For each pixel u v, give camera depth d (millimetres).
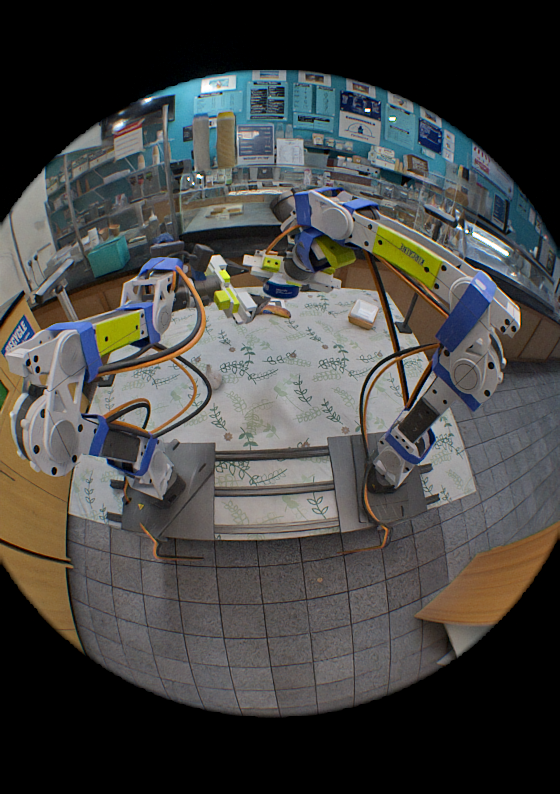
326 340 824
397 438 373
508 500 1041
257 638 748
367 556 1001
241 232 1102
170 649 642
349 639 719
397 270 300
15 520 506
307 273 400
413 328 1523
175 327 862
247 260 438
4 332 576
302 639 742
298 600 883
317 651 689
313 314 905
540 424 1380
